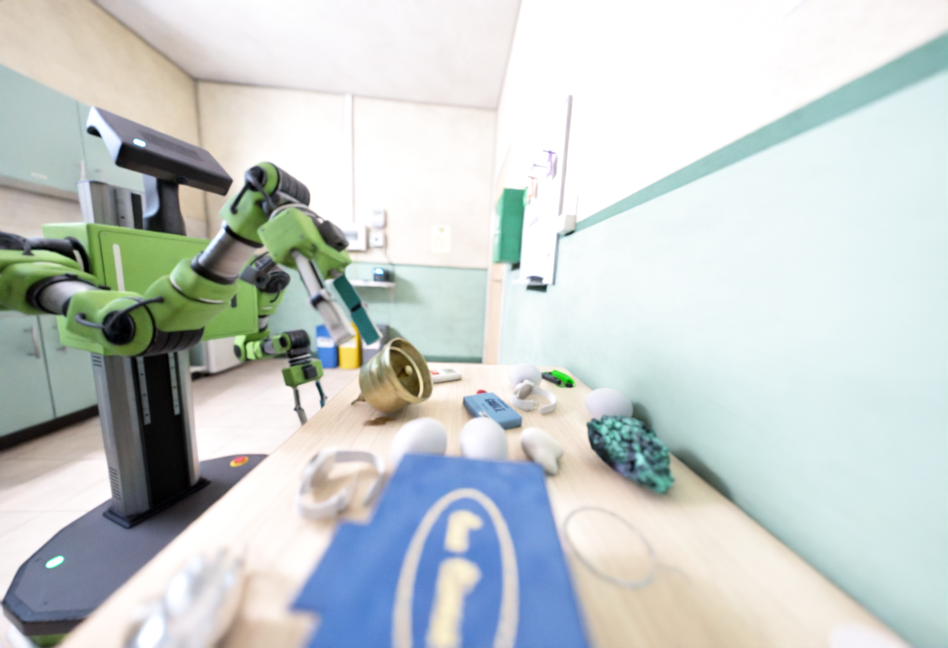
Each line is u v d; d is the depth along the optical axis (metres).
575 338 0.732
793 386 0.256
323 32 2.013
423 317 3.049
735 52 0.327
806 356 0.248
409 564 0.148
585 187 0.714
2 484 1.120
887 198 0.204
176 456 0.791
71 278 0.434
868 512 0.207
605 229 0.603
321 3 1.800
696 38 0.384
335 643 0.114
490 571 0.146
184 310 0.391
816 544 0.235
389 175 2.818
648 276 0.459
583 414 0.497
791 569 0.230
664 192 0.430
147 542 0.673
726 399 0.319
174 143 0.625
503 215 1.360
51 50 1.685
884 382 0.202
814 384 0.241
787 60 0.273
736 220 0.316
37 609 0.532
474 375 0.679
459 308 3.063
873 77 0.213
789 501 0.255
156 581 0.197
